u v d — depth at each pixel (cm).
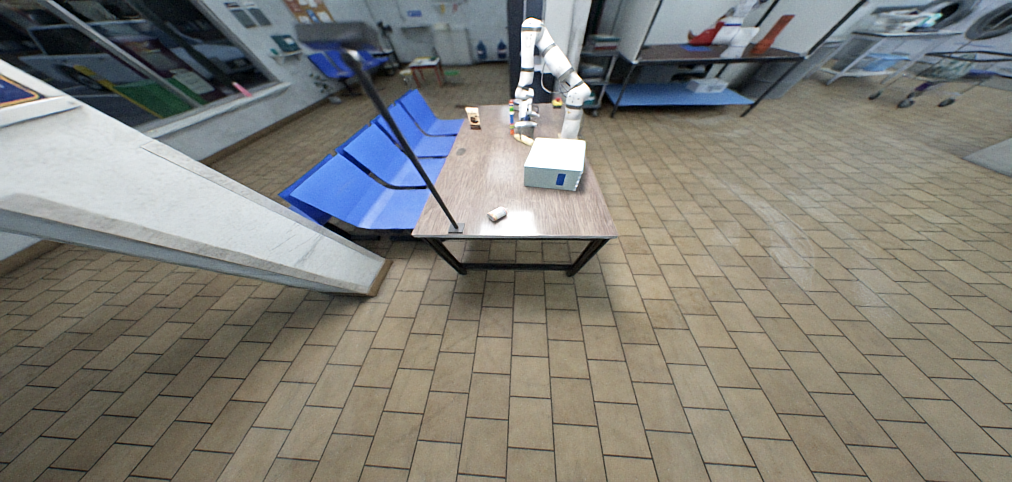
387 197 150.3
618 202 193.2
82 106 46.5
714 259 149.2
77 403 107.3
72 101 44.8
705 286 136.1
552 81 314.4
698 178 212.6
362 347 119.7
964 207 172.8
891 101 322.9
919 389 98.4
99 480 89.0
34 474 91.0
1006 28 332.8
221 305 140.2
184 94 251.2
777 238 159.2
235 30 292.4
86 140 47.0
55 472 91.1
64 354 123.4
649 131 286.7
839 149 238.4
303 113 383.5
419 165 51.6
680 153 245.8
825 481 81.4
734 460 85.9
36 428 101.3
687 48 289.0
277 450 93.0
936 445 86.5
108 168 49.6
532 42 98.7
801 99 342.4
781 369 105.4
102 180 48.9
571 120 118.7
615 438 91.5
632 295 133.9
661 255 153.1
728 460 86.0
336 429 96.9
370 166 145.3
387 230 180.7
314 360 116.2
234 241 71.5
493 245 165.3
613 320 124.2
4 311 143.4
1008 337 110.8
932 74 282.2
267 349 120.9
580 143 100.8
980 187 187.9
